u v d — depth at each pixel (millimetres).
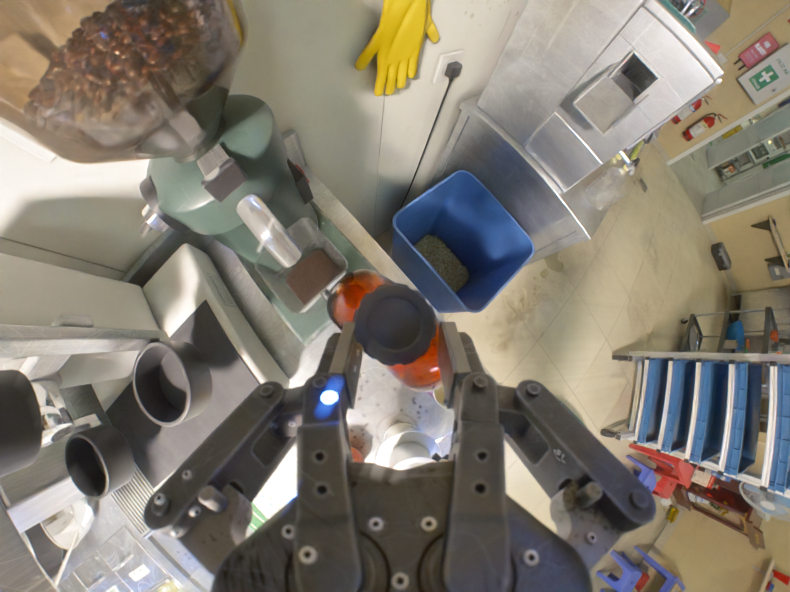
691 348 1489
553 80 386
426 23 280
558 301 1435
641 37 199
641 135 319
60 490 127
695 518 1111
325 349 103
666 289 1679
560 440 55
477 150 741
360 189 743
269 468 64
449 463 55
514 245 840
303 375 385
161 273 284
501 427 58
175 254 293
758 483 402
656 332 1570
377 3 217
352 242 432
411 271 904
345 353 95
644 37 196
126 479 162
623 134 350
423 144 755
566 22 267
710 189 2431
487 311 1354
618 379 1428
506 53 411
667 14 150
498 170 736
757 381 601
